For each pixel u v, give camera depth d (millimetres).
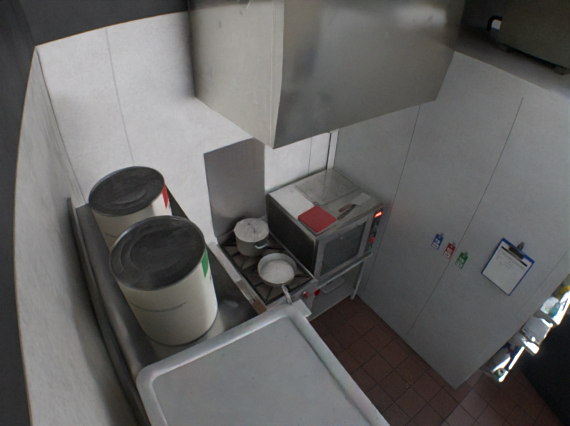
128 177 656
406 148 2020
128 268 480
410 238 2275
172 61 1465
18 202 327
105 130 1454
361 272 2791
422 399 2320
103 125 1433
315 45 985
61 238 543
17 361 173
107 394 361
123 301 630
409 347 2682
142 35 1302
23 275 260
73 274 525
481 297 1900
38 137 633
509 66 1414
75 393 252
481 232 1762
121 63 1320
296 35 924
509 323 1758
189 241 528
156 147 1681
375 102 1368
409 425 2165
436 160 1863
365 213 2236
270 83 1049
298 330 403
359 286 3023
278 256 2230
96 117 1389
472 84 1481
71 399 235
